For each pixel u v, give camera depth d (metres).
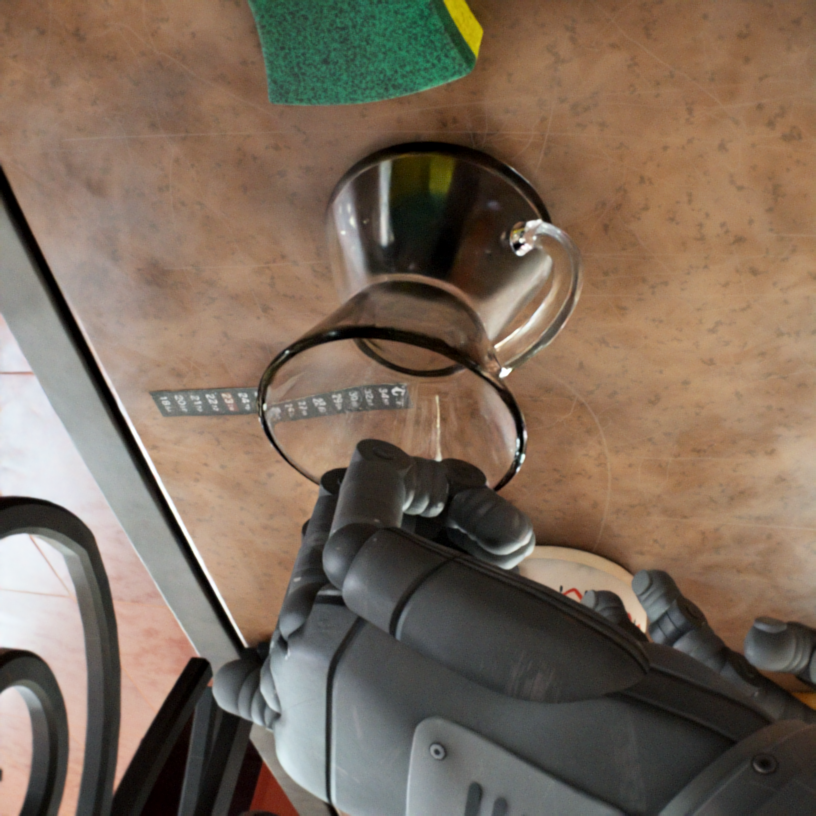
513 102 0.374
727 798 0.147
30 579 2.012
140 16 0.373
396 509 0.203
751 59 0.343
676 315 0.432
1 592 2.080
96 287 0.481
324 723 0.193
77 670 2.283
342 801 0.199
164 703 0.677
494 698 0.174
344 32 0.334
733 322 0.429
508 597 0.177
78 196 0.443
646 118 0.368
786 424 0.466
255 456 0.552
